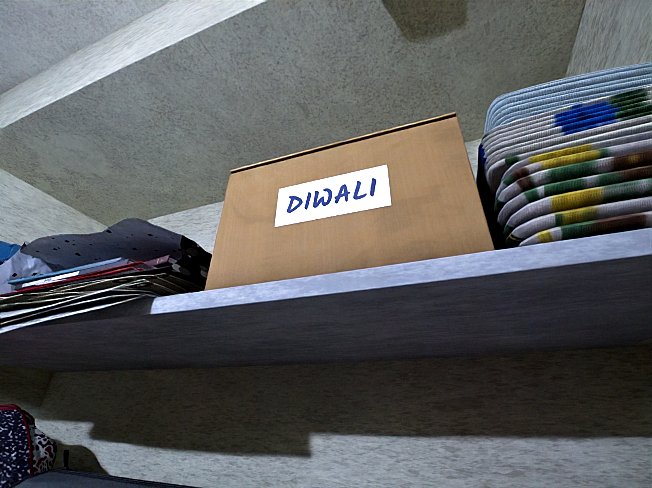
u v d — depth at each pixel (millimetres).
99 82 809
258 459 757
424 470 634
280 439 762
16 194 1137
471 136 963
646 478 517
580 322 448
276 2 650
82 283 509
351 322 450
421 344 589
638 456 534
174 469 818
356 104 868
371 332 504
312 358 746
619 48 565
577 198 329
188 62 764
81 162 1074
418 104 866
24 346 675
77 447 958
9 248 764
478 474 601
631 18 520
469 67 770
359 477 668
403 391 718
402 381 729
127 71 783
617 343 585
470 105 866
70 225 1301
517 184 369
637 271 287
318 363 819
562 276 298
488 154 431
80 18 959
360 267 375
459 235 353
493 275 296
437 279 310
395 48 732
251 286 387
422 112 889
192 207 1310
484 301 364
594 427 573
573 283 313
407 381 725
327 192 450
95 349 685
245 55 749
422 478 629
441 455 636
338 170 464
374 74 790
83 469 913
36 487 488
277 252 429
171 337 556
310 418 761
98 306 397
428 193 393
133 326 488
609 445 554
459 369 699
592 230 314
